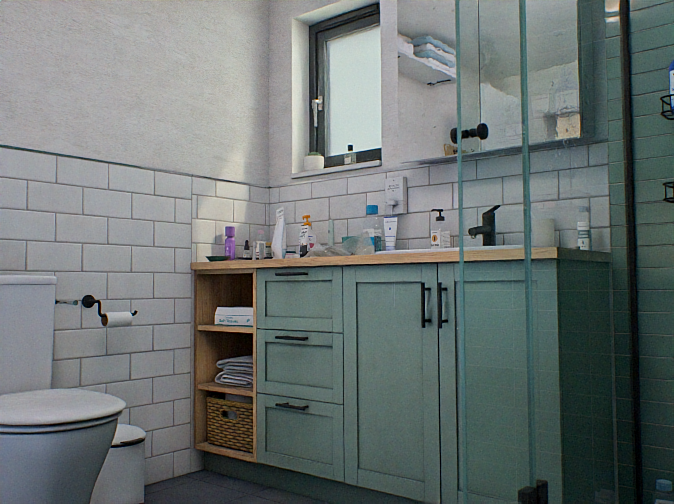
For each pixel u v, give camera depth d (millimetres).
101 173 2445
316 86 3128
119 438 2170
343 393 2235
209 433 2705
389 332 2133
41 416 1572
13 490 1614
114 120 2504
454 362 1971
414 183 2606
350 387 2215
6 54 2200
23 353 2020
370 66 2958
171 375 2653
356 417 2194
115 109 2510
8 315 1987
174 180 2699
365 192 2759
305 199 2971
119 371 2472
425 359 2035
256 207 3051
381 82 2734
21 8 2245
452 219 2492
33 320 2045
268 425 2461
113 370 2452
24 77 2244
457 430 1963
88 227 2397
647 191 2059
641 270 2062
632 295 2054
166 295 2647
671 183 1906
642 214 2066
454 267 1983
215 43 2907
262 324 2490
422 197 2579
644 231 2061
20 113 2229
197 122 2812
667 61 2037
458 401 1967
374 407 2159
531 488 1416
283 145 3079
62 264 2315
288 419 2399
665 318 2014
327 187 2889
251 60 3072
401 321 2105
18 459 1583
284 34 3102
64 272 2320
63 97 2350
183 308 2709
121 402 1764
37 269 2245
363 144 2967
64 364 2307
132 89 2571
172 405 2650
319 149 3106
